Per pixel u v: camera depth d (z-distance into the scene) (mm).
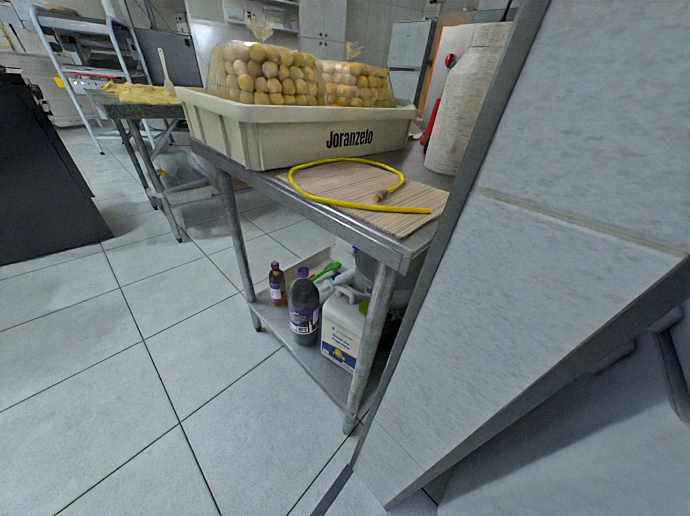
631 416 252
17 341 993
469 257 218
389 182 448
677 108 116
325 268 1204
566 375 199
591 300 169
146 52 3107
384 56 3651
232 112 383
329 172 466
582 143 142
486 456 538
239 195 2362
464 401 296
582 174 147
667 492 235
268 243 1732
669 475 229
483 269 214
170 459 738
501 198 182
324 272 1129
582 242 160
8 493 652
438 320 273
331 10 2963
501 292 211
